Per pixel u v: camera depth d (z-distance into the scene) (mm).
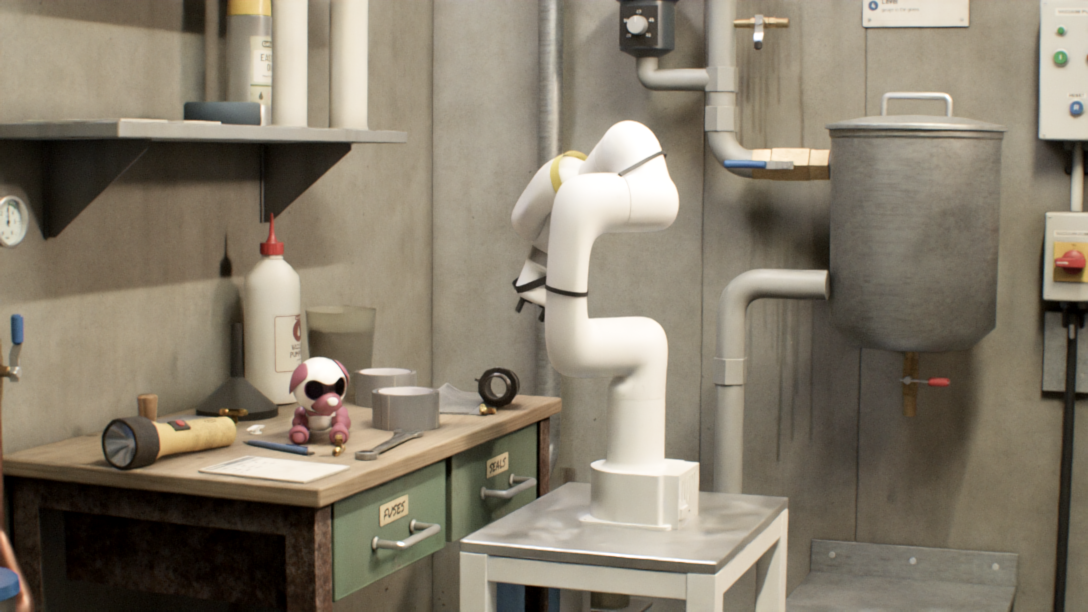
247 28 2387
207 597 2011
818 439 3029
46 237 2126
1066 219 2772
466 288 3251
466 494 2326
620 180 2220
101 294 2251
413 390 2363
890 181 2622
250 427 2245
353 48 2626
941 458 2952
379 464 2034
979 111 2884
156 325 2381
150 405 2181
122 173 2086
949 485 2951
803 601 2831
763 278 2765
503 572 2162
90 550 2068
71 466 2002
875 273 2647
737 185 3047
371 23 2989
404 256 3157
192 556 2014
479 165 3222
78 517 2071
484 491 2373
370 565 2048
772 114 3014
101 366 2256
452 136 3237
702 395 3100
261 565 1980
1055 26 2744
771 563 2445
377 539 2055
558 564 2135
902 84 2928
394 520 2110
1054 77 2752
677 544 2162
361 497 2019
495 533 2220
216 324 2535
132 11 2290
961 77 2890
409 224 3172
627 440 2276
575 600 2555
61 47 2142
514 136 3192
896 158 2615
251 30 2389
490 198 3219
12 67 2049
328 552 1936
